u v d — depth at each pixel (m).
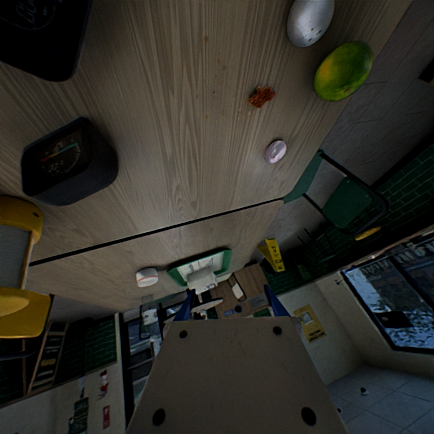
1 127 0.189
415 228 2.498
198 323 0.146
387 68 1.181
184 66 0.199
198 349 0.122
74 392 3.373
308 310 4.388
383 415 2.433
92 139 0.190
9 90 0.169
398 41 1.054
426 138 2.180
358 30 0.229
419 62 1.228
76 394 3.360
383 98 1.392
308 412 0.082
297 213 2.796
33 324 0.744
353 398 2.986
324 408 0.084
